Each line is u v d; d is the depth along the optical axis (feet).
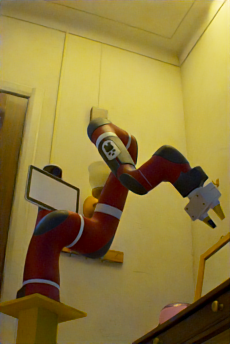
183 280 8.474
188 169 5.631
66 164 8.866
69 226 6.353
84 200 8.615
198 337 5.782
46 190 6.839
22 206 8.072
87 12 10.597
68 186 7.146
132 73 10.661
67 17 10.624
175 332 6.305
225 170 8.424
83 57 10.397
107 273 8.051
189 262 8.707
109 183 6.927
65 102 9.590
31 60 9.848
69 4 10.435
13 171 8.420
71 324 7.386
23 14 10.391
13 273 7.429
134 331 7.676
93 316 7.578
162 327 6.554
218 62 9.547
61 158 8.894
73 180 8.746
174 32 10.969
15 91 9.255
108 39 10.898
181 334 6.146
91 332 7.427
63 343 7.183
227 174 8.332
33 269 6.126
